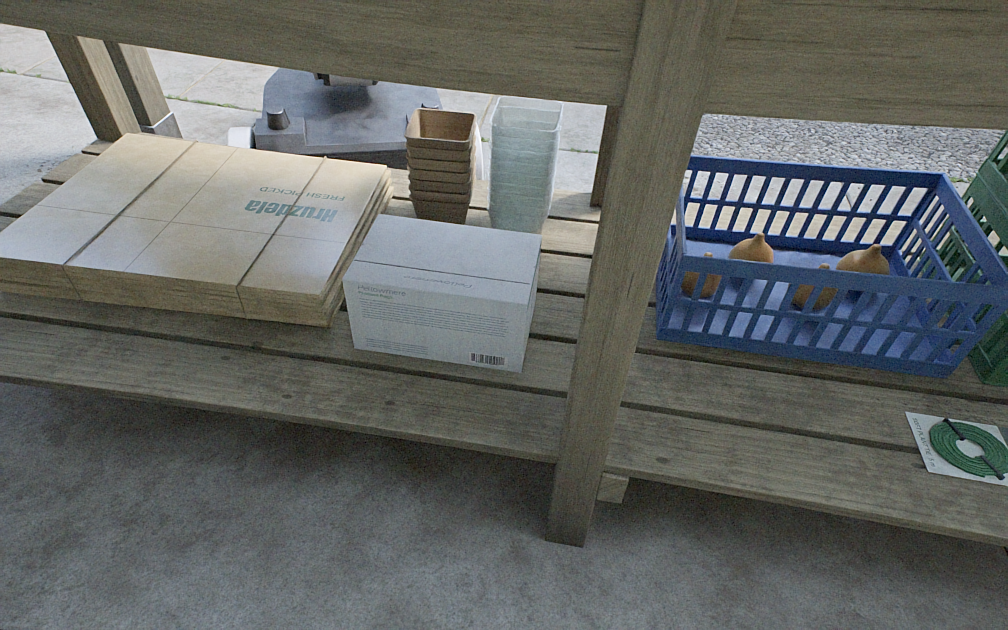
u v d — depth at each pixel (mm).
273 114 1470
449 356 953
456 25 495
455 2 485
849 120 497
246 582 938
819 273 882
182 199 1128
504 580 947
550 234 1219
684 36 465
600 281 625
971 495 832
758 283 1117
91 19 548
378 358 965
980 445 883
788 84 486
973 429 898
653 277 612
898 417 917
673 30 464
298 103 1690
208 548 974
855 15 452
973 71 466
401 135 1546
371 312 916
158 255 1013
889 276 871
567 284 1110
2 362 938
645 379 951
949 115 486
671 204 555
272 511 1018
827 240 1174
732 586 958
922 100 482
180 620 901
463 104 2125
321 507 1025
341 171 1222
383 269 899
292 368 944
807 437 885
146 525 1000
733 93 496
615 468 841
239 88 2126
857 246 1173
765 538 1015
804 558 995
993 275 905
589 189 1763
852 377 971
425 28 501
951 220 1020
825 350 971
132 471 1067
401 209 1265
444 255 928
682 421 896
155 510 1018
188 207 1112
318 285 975
